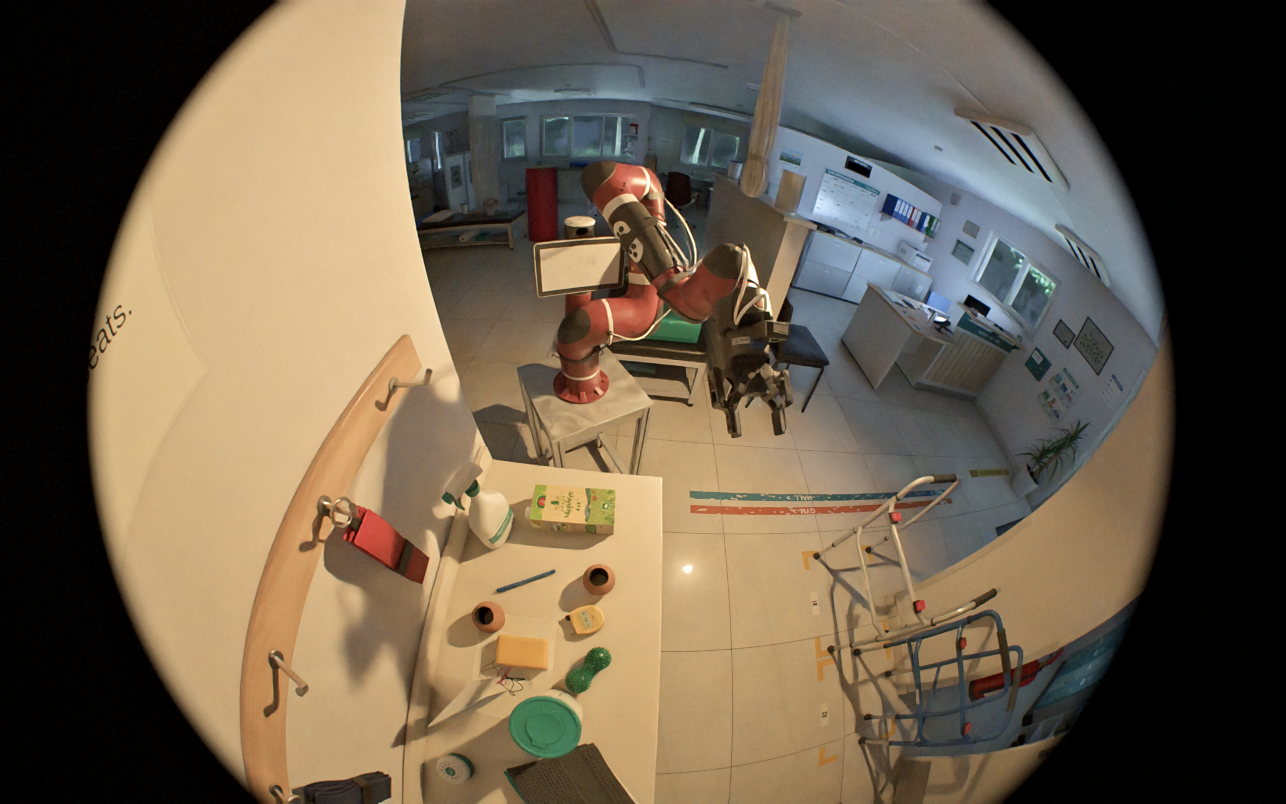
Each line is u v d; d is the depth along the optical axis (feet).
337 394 1.003
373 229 1.015
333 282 0.873
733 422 1.481
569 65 6.916
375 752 0.664
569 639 1.820
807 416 7.312
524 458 5.880
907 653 3.136
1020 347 5.963
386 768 0.656
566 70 7.742
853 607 4.161
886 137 7.145
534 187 11.980
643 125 12.596
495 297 9.991
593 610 1.928
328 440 0.933
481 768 1.043
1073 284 3.001
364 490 1.191
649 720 1.457
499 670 1.592
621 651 1.794
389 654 1.149
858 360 9.242
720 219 8.060
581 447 6.181
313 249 0.717
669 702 3.258
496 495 2.040
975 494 5.788
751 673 3.539
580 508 2.321
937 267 10.602
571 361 3.359
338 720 0.568
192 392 0.303
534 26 3.415
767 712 3.073
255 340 0.550
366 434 1.160
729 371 1.536
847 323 11.347
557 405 3.680
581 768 1.126
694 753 2.682
